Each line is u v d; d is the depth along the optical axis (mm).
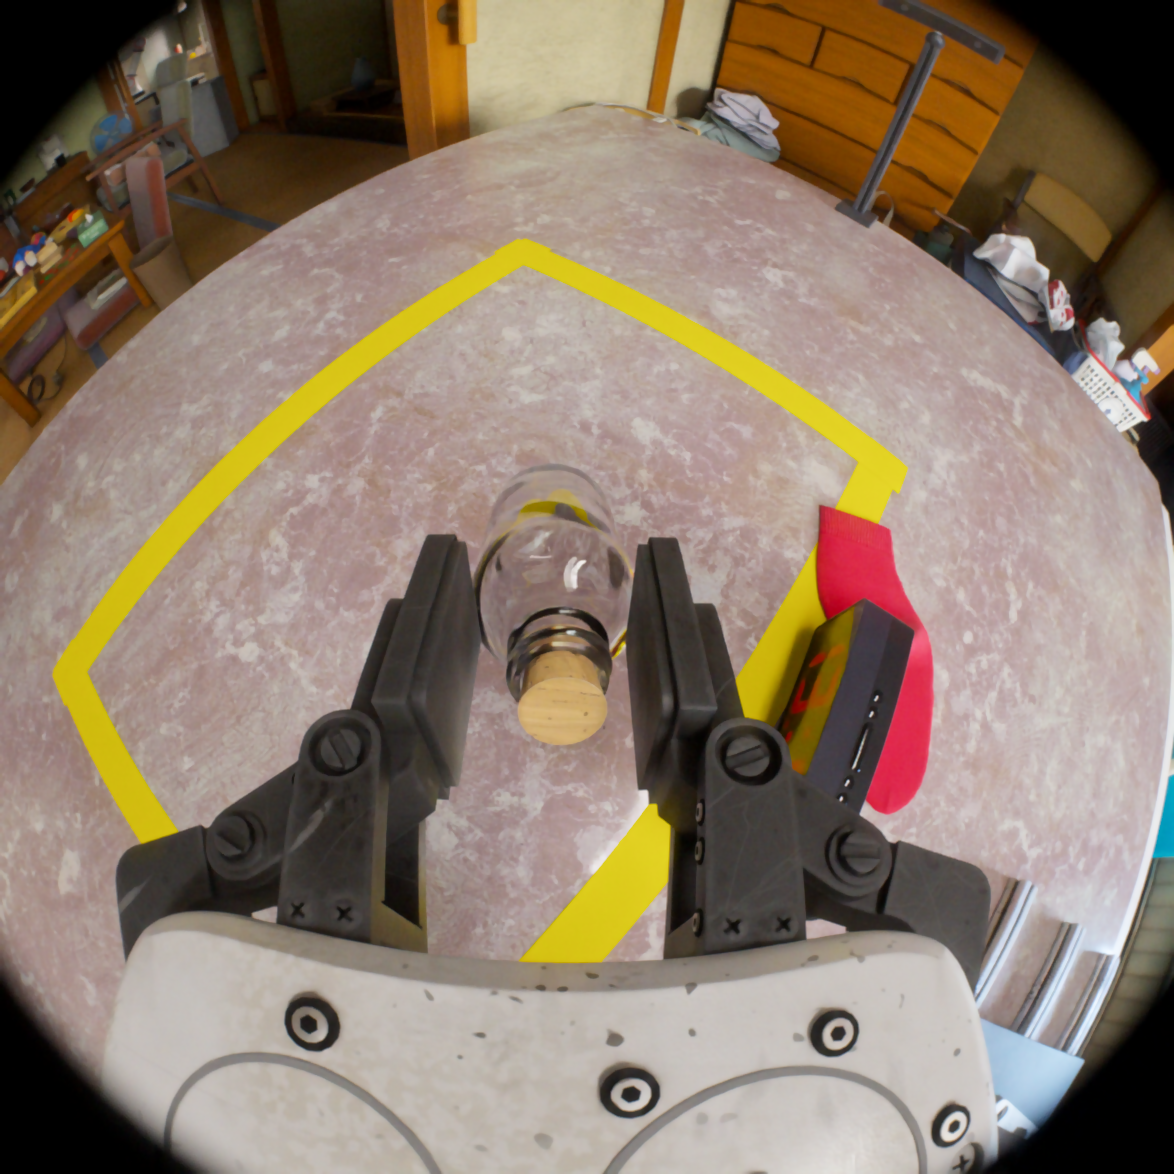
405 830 70
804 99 1183
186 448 311
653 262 426
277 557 285
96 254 978
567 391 350
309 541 291
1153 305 699
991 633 308
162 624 260
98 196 1194
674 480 328
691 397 358
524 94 884
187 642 258
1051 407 442
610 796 252
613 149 551
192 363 346
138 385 335
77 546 271
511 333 370
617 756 261
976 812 256
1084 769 268
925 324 452
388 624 83
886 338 425
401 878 65
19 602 245
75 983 143
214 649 259
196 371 343
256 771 236
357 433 324
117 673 242
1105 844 241
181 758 231
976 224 1429
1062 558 347
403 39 576
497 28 648
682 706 64
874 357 408
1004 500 361
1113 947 197
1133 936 461
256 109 2249
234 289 389
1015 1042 158
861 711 217
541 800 249
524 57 774
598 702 82
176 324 368
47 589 254
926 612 309
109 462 302
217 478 303
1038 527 356
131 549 276
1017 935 217
